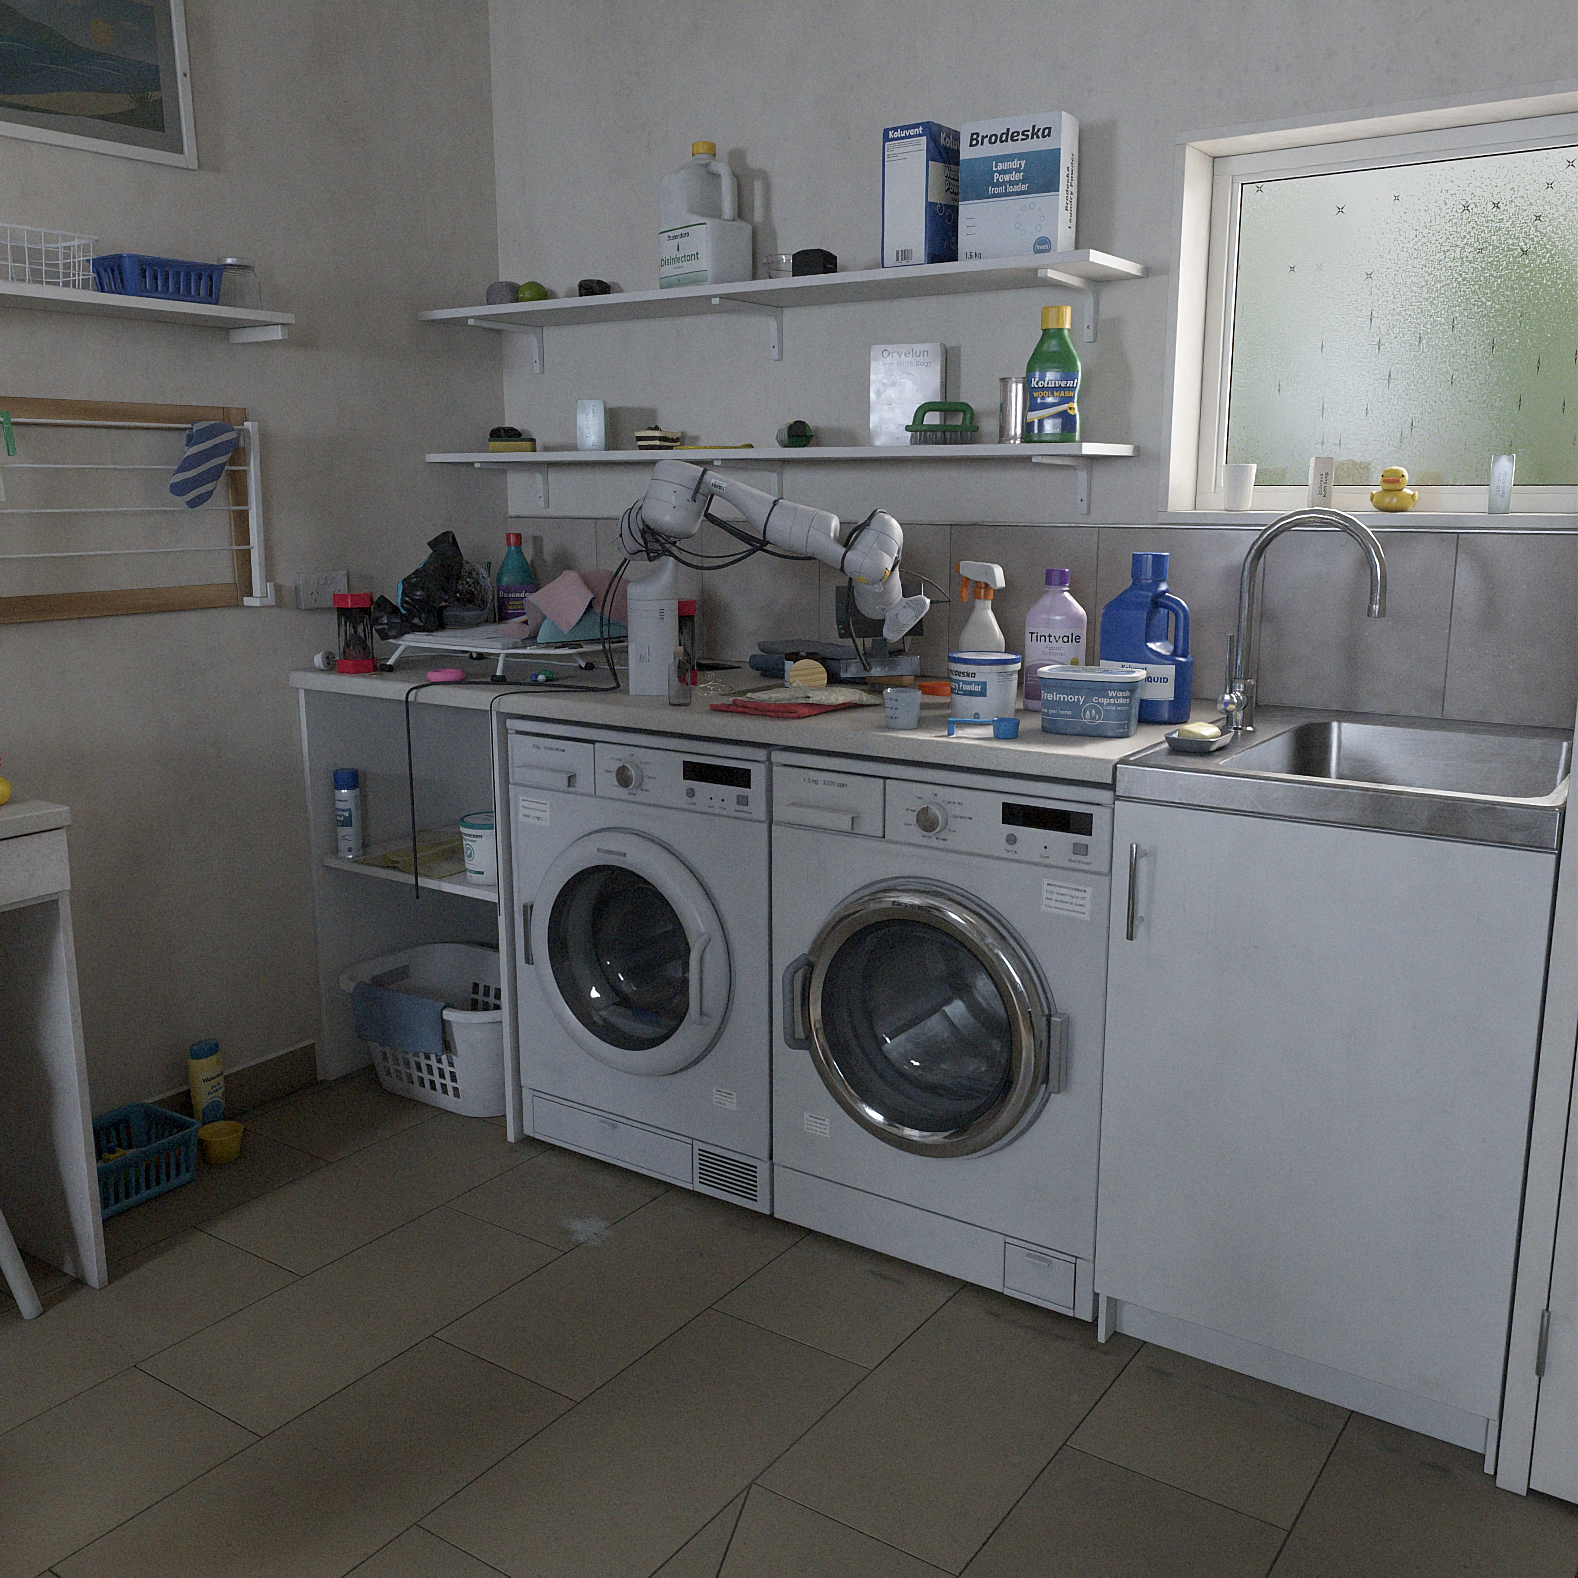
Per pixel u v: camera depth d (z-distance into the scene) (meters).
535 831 2.784
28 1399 2.126
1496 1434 1.947
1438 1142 1.906
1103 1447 2.015
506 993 2.883
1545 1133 1.829
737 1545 1.830
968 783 2.242
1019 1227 2.325
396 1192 2.740
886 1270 2.466
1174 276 2.541
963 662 2.354
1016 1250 2.338
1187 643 2.351
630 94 3.128
